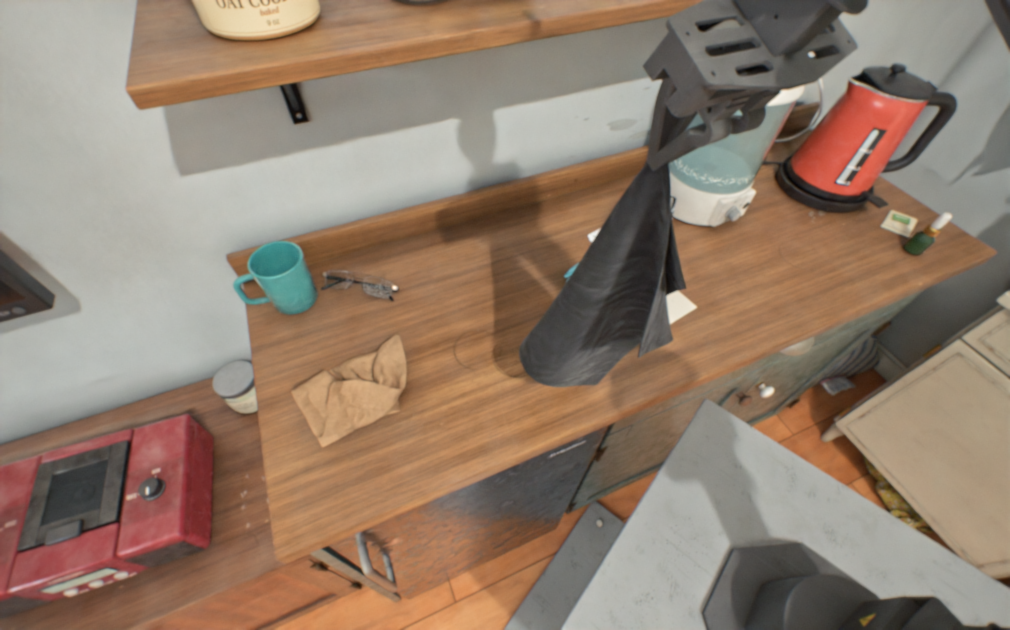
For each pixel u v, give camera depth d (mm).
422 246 843
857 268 821
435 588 1250
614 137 924
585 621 503
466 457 603
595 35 740
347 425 596
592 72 790
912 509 1328
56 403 859
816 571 527
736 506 579
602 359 580
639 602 515
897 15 990
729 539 555
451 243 849
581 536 1322
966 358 1032
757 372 924
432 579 1106
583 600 515
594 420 637
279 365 685
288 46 421
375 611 1216
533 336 546
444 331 727
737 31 241
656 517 570
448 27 451
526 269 811
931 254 845
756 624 473
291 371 679
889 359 1629
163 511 684
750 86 231
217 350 922
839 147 844
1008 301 922
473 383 670
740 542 553
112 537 662
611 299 478
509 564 1287
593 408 648
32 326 725
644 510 575
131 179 624
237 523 772
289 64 405
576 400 655
